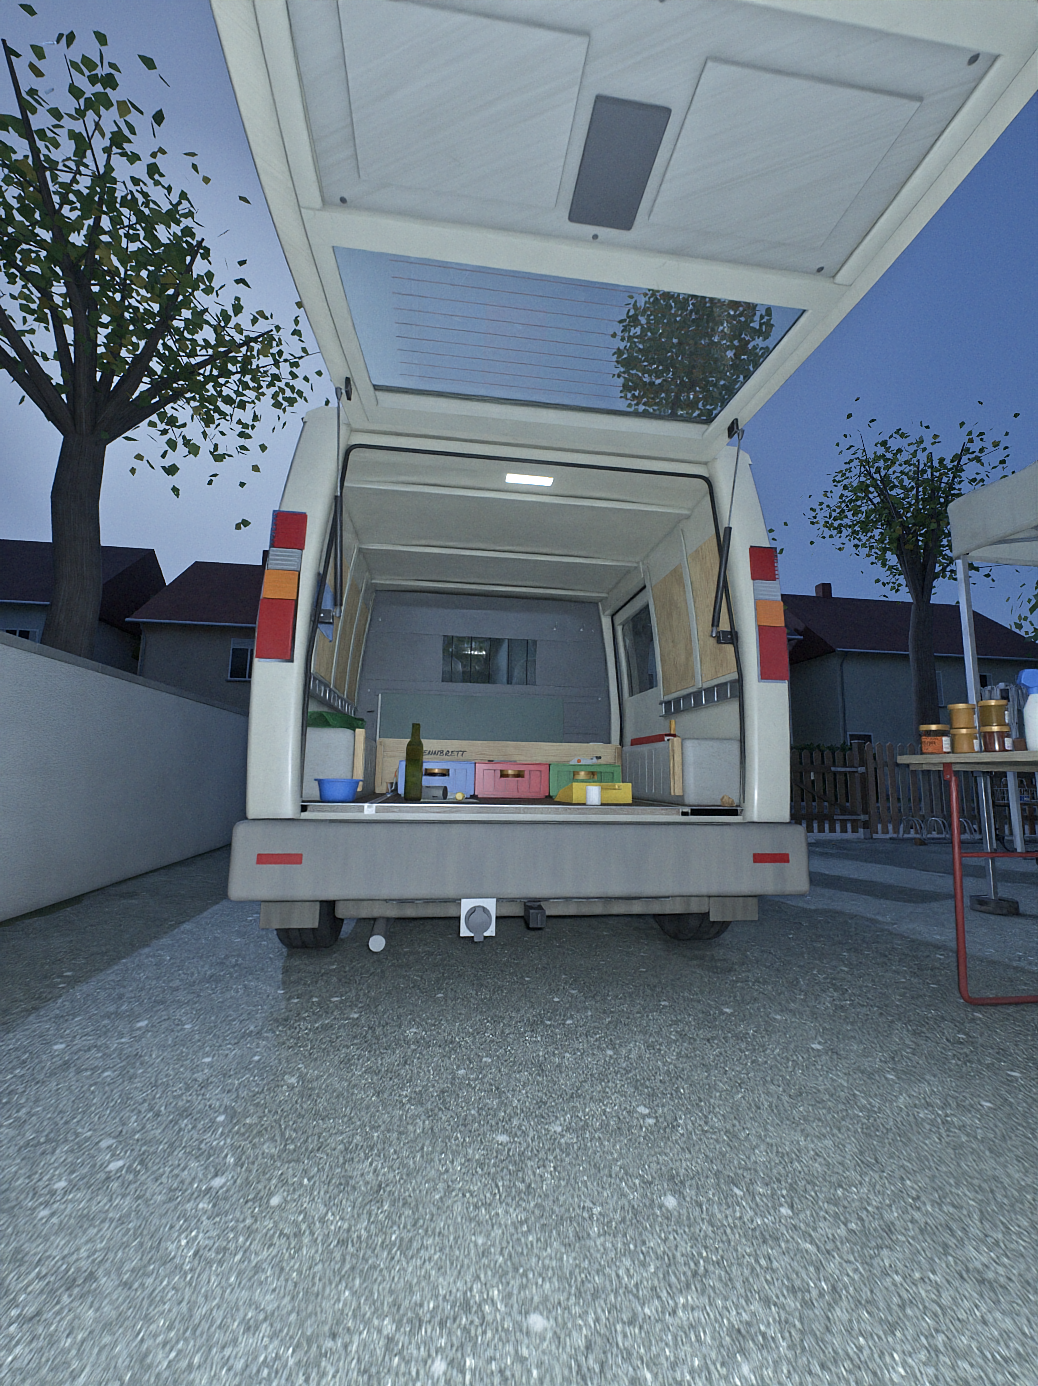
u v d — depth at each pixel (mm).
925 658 8402
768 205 1205
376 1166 979
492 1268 781
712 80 996
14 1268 768
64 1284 746
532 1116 1131
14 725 2495
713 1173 977
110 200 4268
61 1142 1027
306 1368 646
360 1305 724
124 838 3412
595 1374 645
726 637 2015
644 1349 675
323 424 1892
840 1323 711
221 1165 975
